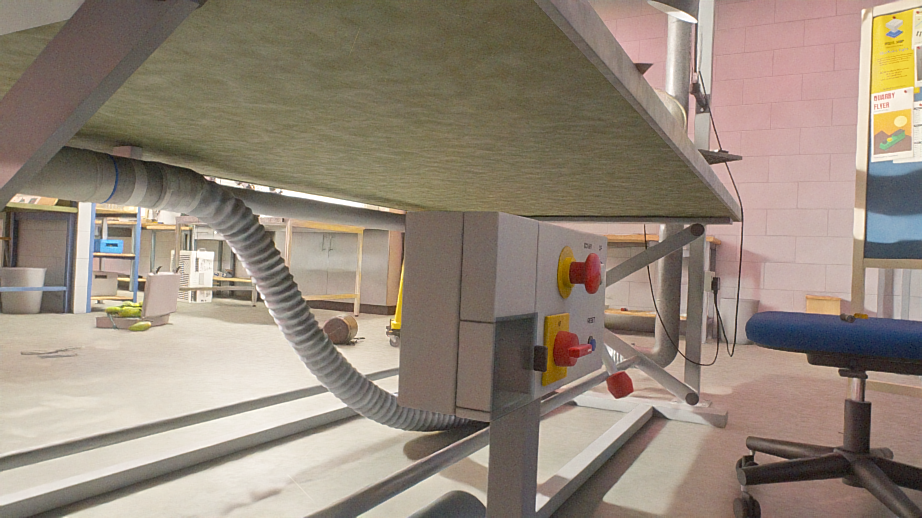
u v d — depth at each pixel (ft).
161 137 3.952
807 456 5.110
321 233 21.731
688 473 5.700
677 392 7.944
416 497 4.825
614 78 2.278
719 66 18.166
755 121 17.687
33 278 16.277
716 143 18.143
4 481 4.775
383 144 3.851
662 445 6.585
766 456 6.352
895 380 11.690
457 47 2.063
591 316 2.320
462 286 1.603
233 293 26.873
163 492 4.699
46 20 1.763
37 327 13.747
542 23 1.828
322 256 21.681
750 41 17.807
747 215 17.711
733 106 17.962
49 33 2.105
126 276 27.064
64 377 8.648
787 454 5.284
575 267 1.994
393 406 6.111
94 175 3.937
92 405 7.187
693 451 6.414
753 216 17.639
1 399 7.275
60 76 1.324
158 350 11.338
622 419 7.058
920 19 7.238
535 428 2.077
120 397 7.633
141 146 4.332
